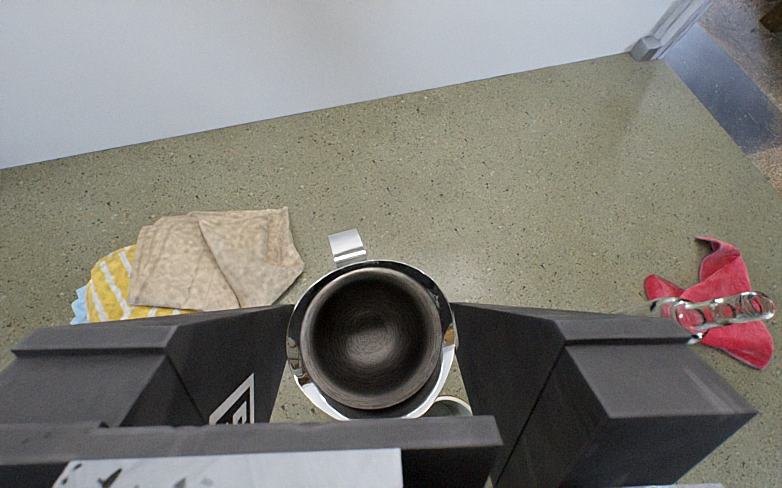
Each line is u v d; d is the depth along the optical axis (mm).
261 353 103
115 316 395
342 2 466
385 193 571
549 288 535
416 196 575
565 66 740
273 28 467
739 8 2404
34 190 512
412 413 119
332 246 147
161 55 449
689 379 55
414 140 621
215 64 485
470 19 560
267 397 109
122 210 514
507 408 85
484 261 541
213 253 441
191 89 507
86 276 472
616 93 723
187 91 507
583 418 55
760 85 2093
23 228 489
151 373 53
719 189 649
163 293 389
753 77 2116
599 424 51
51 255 478
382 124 628
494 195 592
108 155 547
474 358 113
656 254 578
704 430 53
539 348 69
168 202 526
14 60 400
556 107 689
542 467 68
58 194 514
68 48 407
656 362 58
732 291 552
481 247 550
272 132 596
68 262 477
